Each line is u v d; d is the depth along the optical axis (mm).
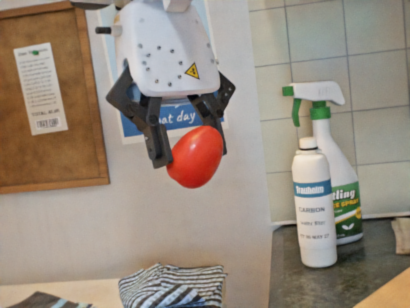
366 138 972
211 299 815
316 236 775
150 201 1059
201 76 559
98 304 902
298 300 687
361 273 749
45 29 1026
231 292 1064
